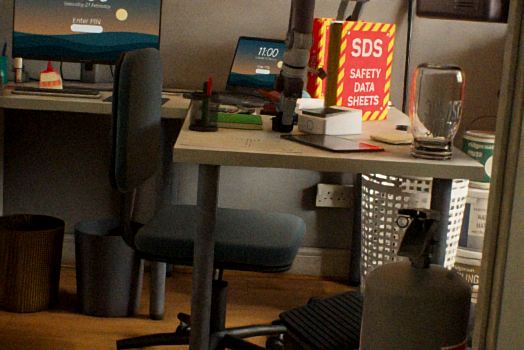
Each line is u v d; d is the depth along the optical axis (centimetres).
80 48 348.7
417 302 169.0
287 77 259.7
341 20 305.6
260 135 257.8
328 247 389.6
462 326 173.5
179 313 308.2
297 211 386.5
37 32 348.1
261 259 253.3
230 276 385.5
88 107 308.9
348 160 228.3
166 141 315.7
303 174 383.7
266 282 380.5
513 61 134.3
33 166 380.1
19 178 380.8
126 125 255.2
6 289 324.1
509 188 134.6
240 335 287.6
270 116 303.0
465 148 360.6
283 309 348.1
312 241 389.0
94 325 318.2
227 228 270.4
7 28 369.9
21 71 342.7
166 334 280.5
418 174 229.4
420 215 177.1
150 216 385.1
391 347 171.9
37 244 320.8
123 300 327.0
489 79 378.8
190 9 370.5
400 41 375.1
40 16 347.5
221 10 370.9
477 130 370.9
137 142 266.4
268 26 372.5
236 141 243.4
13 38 348.5
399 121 313.1
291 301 358.2
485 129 382.5
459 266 359.1
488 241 139.5
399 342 171.1
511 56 134.2
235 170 382.7
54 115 376.6
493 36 375.7
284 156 227.7
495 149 138.7
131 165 262.0
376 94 310.1
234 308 345.5
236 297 358.6
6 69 349.1
